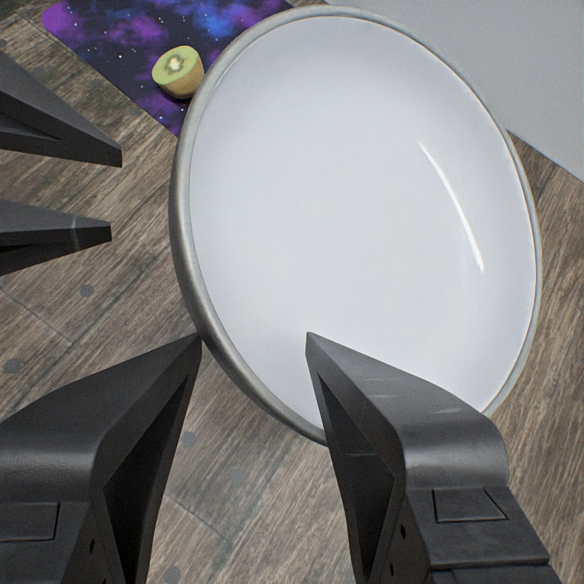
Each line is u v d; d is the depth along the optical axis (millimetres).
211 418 348
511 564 62
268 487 340
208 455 339
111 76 436
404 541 70
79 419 73
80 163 399
